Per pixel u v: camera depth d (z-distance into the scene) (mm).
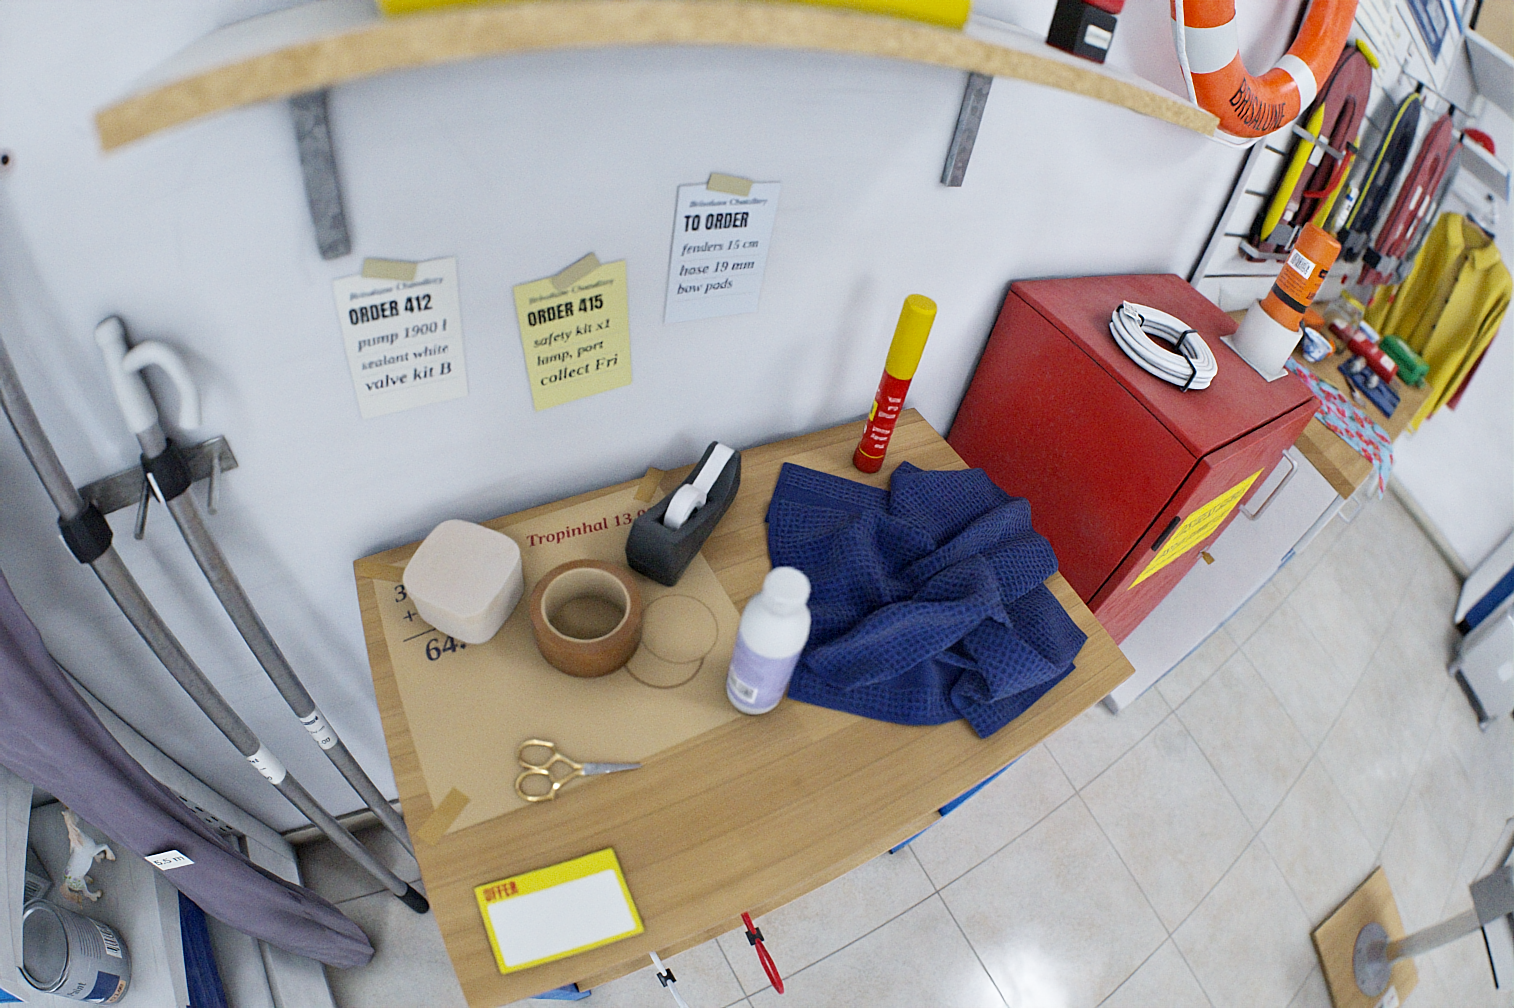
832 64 504
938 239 728
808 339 763
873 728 610
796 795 560
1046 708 639
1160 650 1361
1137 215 854
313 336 479
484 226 490
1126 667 681
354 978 960
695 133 510
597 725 582
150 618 459
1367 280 1080
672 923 476
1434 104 987
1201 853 1281
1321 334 1157
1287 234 983
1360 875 1196
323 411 535
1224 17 455
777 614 496
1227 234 959
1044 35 507
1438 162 851
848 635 629
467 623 585
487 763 543
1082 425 794
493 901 462
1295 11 609
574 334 612
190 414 415
